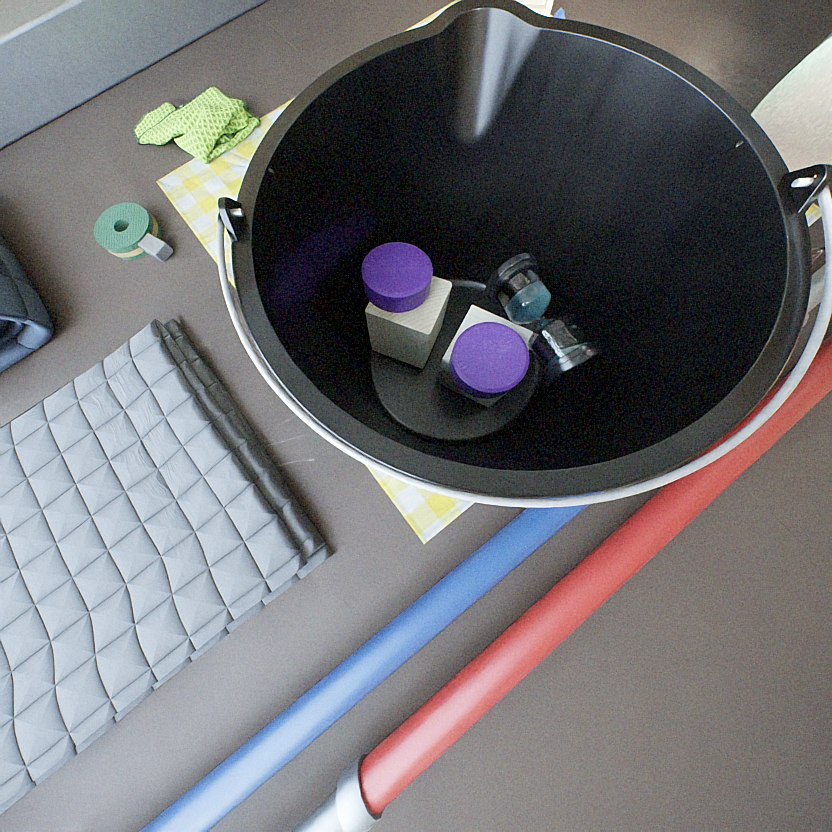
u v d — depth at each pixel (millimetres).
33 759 319
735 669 338
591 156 256
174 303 469
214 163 524
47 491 394
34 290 461
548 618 311
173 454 392
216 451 381
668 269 237
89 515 385
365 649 320
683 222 223
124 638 342
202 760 340
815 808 309
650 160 229
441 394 413
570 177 277
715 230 204
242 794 288
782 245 168
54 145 551
